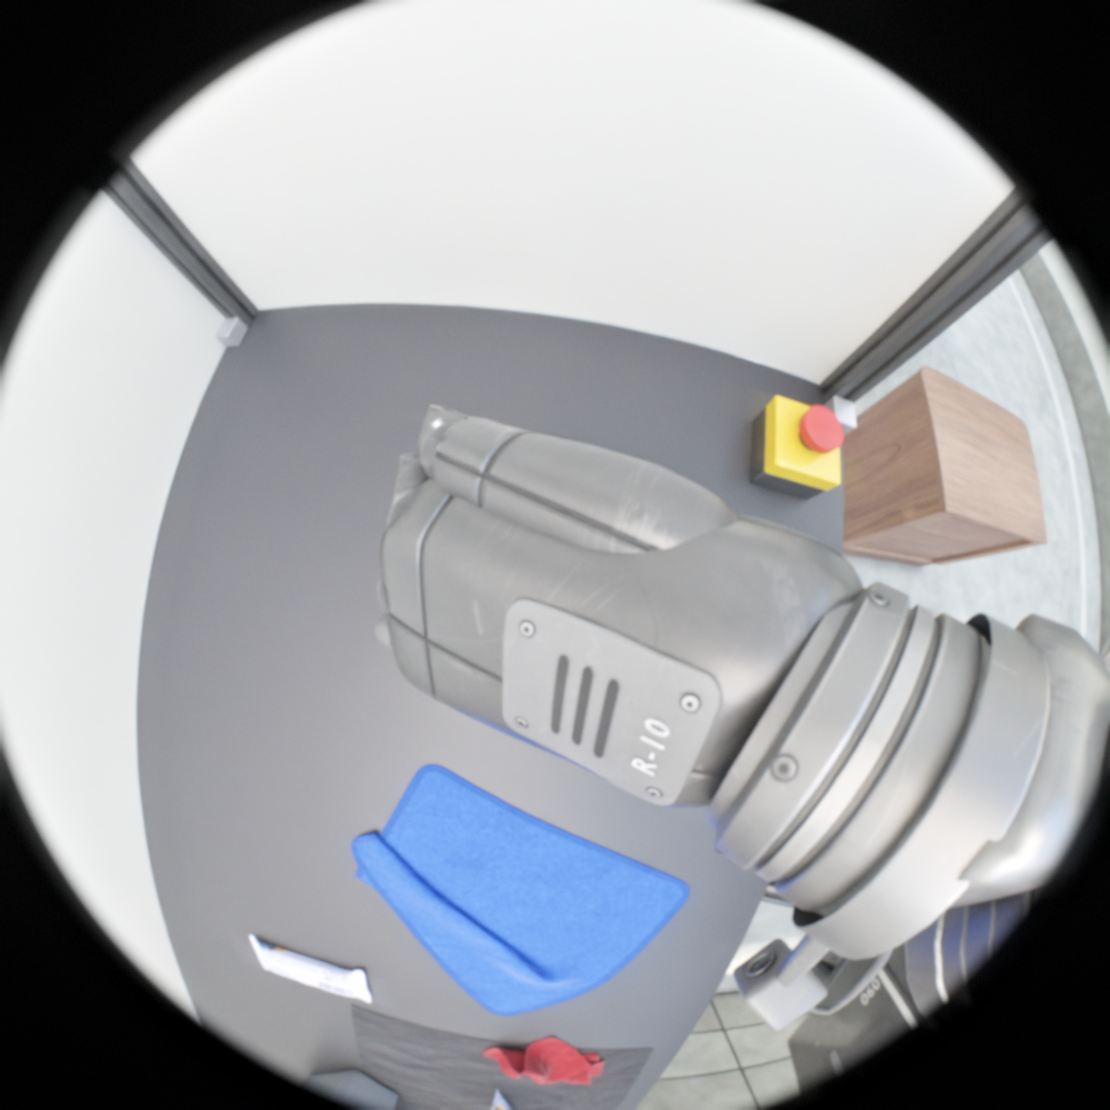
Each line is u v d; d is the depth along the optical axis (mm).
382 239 292
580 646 69
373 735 326
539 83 142
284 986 267
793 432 312
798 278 256
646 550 69
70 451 205
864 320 268
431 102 155
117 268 183
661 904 302
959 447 654
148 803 301
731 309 319
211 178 179
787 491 354
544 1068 240
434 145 193
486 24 98
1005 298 1468
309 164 195
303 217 254
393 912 298
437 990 281
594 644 68
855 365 316
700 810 318
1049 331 1448
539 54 120
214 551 348
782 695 51
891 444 818
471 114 167
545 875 308
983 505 635
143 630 334
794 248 229
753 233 229
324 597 343
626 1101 239
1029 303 1501
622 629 66
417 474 114
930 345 1330
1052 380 1379
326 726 326
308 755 322
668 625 63
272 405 371
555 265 315
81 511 232
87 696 243
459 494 84
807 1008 62
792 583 58
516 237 286
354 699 331
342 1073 227
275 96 122
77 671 232
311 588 344
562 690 73
